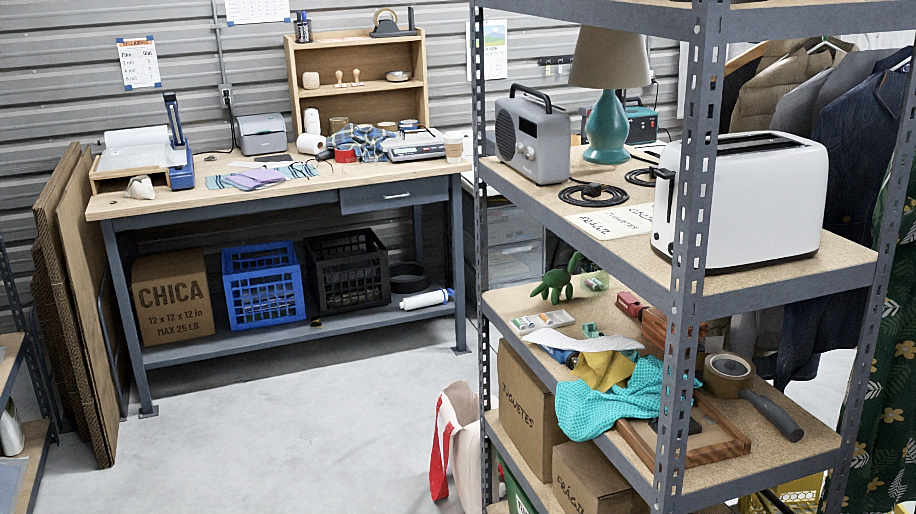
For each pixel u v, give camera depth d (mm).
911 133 1169
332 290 3394
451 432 2361
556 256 3846
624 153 1849
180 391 3254
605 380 1590
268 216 3726
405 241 4018
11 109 3207
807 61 1727
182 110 3419
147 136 3262
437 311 3453
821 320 1724
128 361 3502
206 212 2901
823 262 1246
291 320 3369
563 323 1870
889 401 1609
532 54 3884
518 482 2074
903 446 1648
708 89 1017
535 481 1925
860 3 1052
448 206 4029
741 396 1527
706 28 983
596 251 1377
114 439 2862
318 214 3807
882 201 1366
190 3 3277
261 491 2630
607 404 1495
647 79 1758
